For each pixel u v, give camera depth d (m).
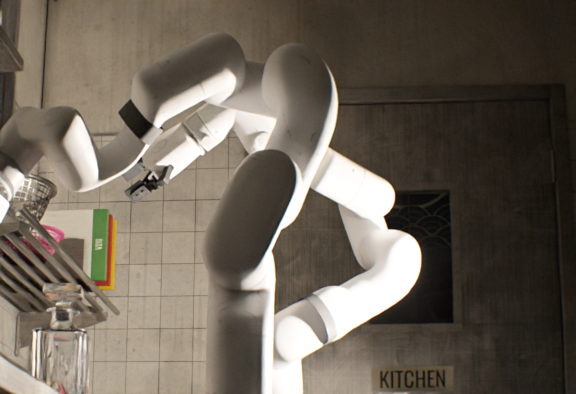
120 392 3.991
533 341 3.830
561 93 4.019
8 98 3.937
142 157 2.593
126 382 3.997
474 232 3.952
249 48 4.240
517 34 4.108
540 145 3.992
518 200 3.956
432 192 4.045
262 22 4.258
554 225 3.916
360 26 4.200
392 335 3.906
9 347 3.852
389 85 4.129
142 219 4.134
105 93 4.277
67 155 1.981
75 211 3.675
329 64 4.181
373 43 4.177
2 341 3.782
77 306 4.089
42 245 3.245
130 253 4.109
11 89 3.944
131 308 4.059
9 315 3.862
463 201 3.984
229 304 1.912
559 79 4.044
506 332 3.851
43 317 3.937
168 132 2.602
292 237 4.040
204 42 2.002
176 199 4.134
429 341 3.882
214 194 4.119
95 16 4.360
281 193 1.860
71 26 4.364
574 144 3.975
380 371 3.881
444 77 4.107
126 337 4.036
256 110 2.095
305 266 4.008
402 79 4.128
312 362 3.923
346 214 2.702
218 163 4.145
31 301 3.813
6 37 2.780
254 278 1.872
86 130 1.991
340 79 4.161
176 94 1.988
